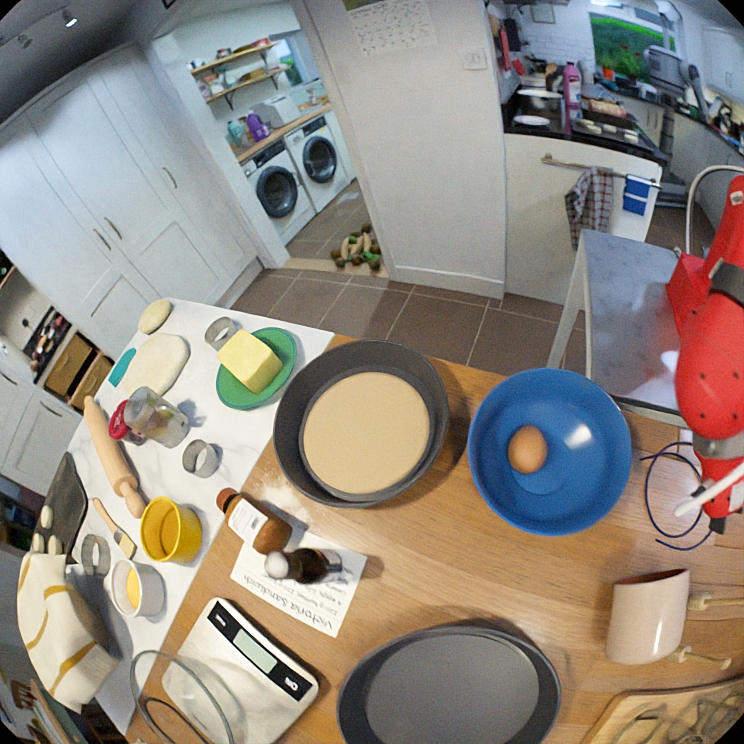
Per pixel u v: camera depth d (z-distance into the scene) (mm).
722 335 88
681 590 114
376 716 178
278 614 269
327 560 257
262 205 2112
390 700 188
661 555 185
